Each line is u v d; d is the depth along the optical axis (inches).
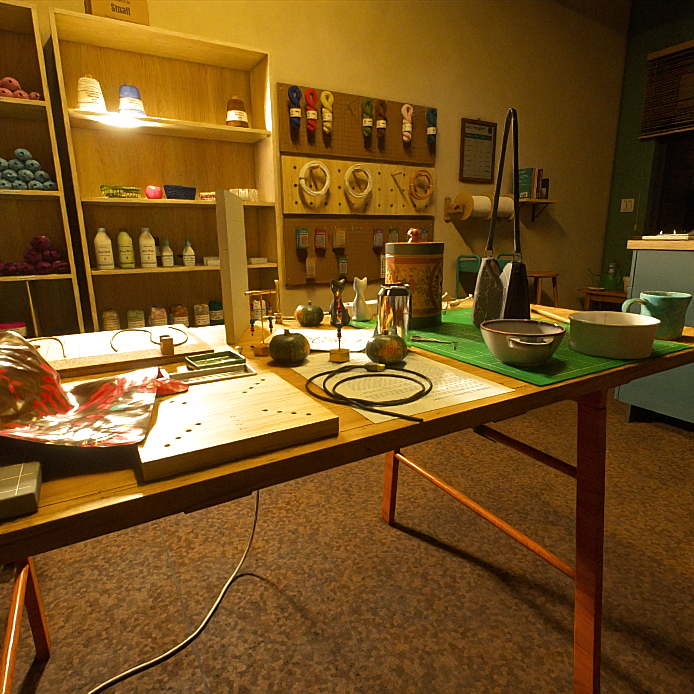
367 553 56.00
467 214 129.62
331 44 107.29
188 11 91.40
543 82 143.63
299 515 63.74
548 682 39.70
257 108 97.56
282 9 100.30
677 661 41.51
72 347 34.54
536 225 154.76
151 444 17.82
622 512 63.68
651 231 164.30
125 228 87.19
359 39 110.51
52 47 81.89
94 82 79.04
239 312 39.85
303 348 31.20
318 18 104.60
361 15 109.60
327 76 108.30
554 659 41.83
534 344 27.61
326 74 108.08
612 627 45.16
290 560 54.93
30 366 20.84
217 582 51.55
